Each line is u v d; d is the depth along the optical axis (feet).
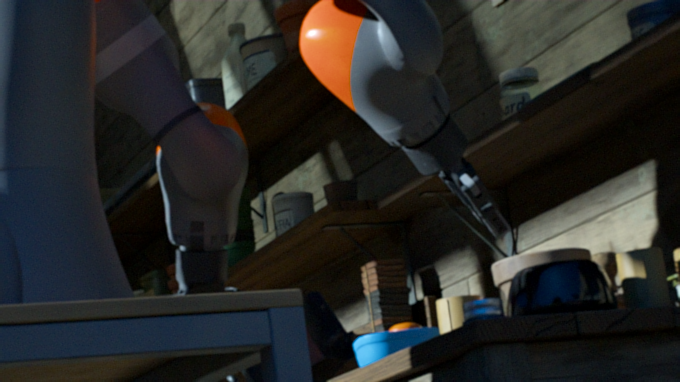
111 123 17.398
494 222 7.563
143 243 16.254
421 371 6.242
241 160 8.329
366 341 6.877
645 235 8.921
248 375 8.114
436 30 7.201
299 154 13.020
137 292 15.238
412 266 11.371
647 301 6.283
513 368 5.760
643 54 7.829
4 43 5.589
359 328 11.909
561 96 8.397
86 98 5.761
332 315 8.165
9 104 5.580
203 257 8.478
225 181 8.295
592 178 9.350
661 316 5.982
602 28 9.207
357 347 6.974
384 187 11.715
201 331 5.149
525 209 10.011
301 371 5.243
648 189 8.874
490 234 10.400
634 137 8.969
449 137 7.422
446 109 7.383
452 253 10.853
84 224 5.617
